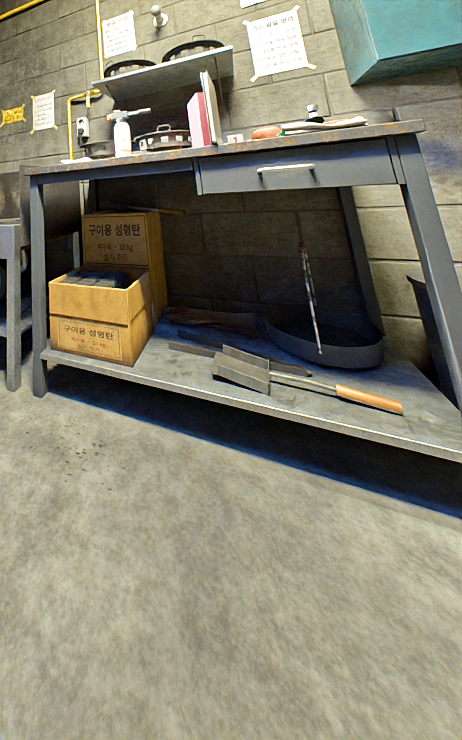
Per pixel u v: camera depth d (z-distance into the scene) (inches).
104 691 15.87
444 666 16.00
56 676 16.47
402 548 21.19
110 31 70.05
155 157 36.23
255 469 27.78
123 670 16.53
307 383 29.75
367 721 14.52
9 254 45.19
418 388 29.30
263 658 16.65
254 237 50.02
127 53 67.09
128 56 66.85
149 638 17.66
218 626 17.97
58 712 15.31
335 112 47.36
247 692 15.56
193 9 61.24
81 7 75.41
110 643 17.56
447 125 41.18
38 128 76.00
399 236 41.76
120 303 37.45
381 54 37.33
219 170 33.25
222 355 35.78
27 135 77.56
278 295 47.27
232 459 28.95
